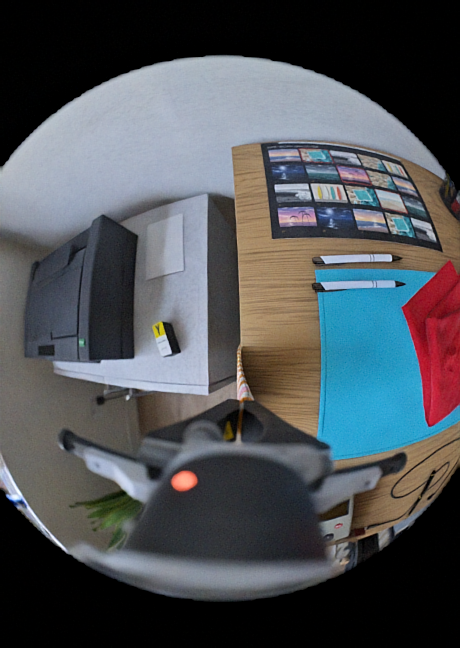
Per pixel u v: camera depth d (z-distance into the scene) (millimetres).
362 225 244
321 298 260
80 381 860
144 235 532
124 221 565
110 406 1024
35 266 516
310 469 64
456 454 124
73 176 334
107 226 419
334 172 258
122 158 333
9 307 514
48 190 339
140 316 512
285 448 70
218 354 510
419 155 156
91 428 871
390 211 227
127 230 491
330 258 252
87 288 387
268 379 275
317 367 257
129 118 217
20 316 571
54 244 637
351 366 242
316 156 268
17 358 546
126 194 471
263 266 288
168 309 488
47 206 404
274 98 188
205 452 64
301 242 274
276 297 280
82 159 289
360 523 193
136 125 243
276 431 110
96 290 398
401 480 185
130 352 487
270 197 289
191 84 155
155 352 491
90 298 384
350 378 241
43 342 441
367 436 223
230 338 601
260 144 300
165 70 97
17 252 520
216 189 495
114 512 578
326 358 253
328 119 211
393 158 212
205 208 482
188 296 475
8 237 444
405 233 219
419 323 203
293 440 99
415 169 193
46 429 619
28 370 594
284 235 280
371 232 240
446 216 175
